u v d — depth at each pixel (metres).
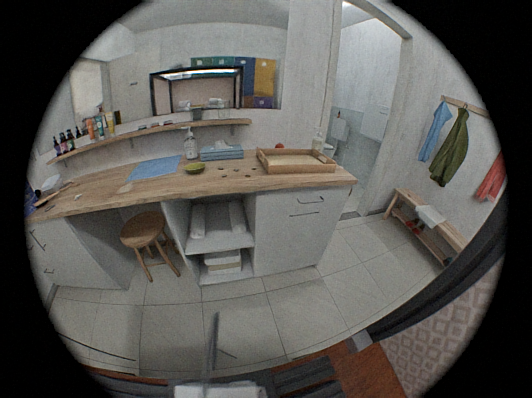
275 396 0.153
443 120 0.971
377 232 1.622
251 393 0.120
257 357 0.709
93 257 0.617
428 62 0.732
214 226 0.961
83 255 0.578
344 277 1.174
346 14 1.248
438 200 1.253
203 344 0.734
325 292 1.073
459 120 0.748
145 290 0.938
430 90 0.943
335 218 0.923
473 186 0.810
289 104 0.894
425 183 1.401
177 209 0.761
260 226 0.795
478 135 0.638
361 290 1.071
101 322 0.633
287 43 0.643
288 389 0.166
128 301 0.832
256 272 1.050
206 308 0.927
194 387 0.116
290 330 0.853
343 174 0.789
